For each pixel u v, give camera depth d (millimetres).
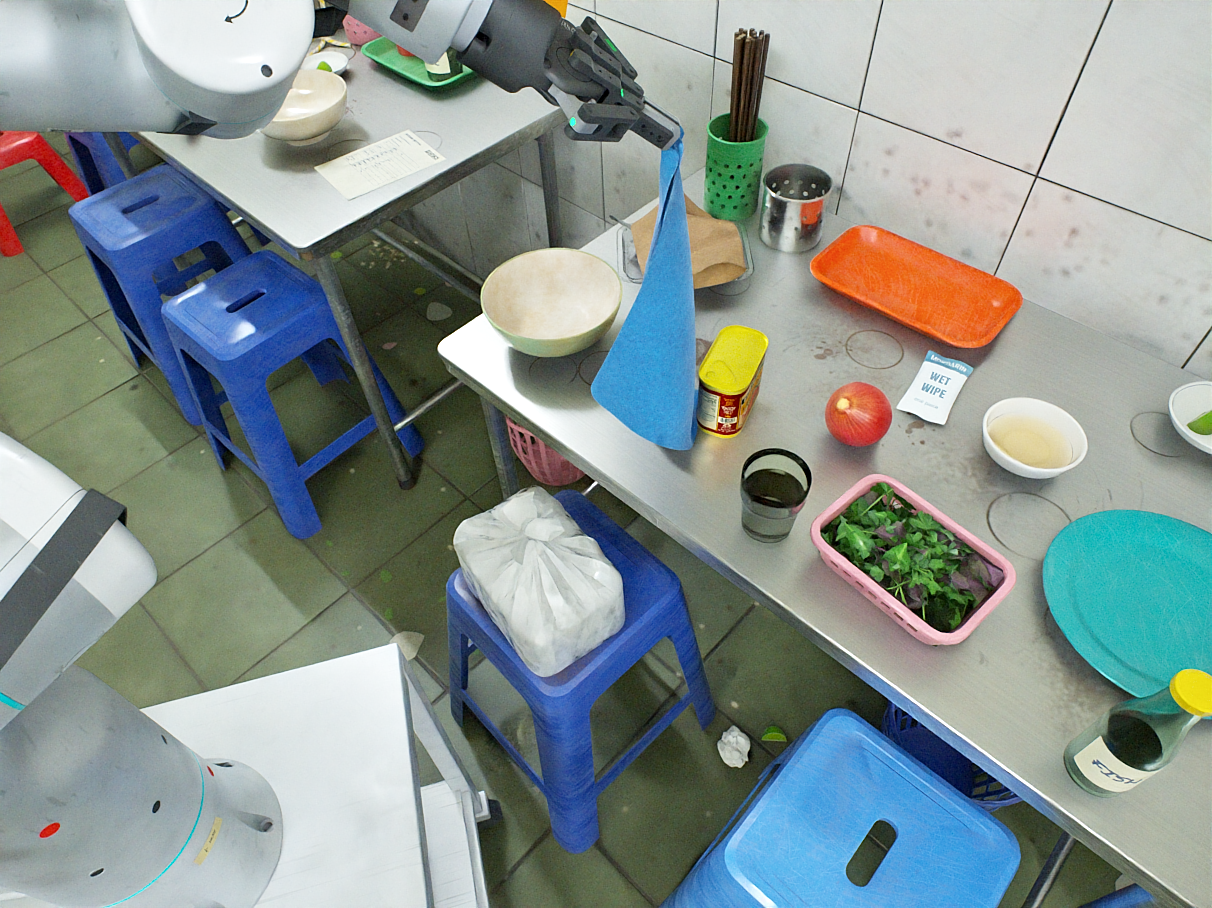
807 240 1103
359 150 1336
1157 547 788
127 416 1879
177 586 1578
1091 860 1210
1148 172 881
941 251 1120
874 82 1043
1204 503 828
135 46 531
